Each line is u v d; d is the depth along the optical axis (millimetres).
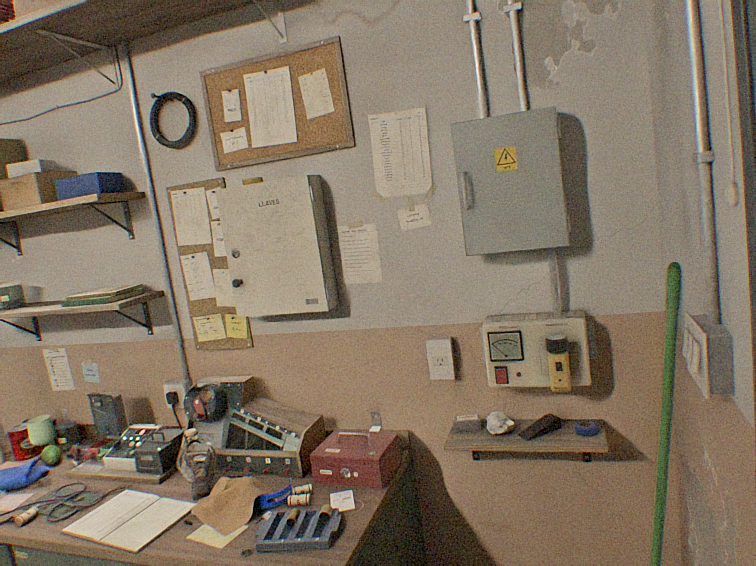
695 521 1155
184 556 1194
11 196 1714
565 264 1376
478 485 1552
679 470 1327
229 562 1153
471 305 1471
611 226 1326
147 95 1687
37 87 1824
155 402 1885
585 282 1368
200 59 1607
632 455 1401
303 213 1487
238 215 1553
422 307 1516
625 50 1252
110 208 1807
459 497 1577
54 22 1432
